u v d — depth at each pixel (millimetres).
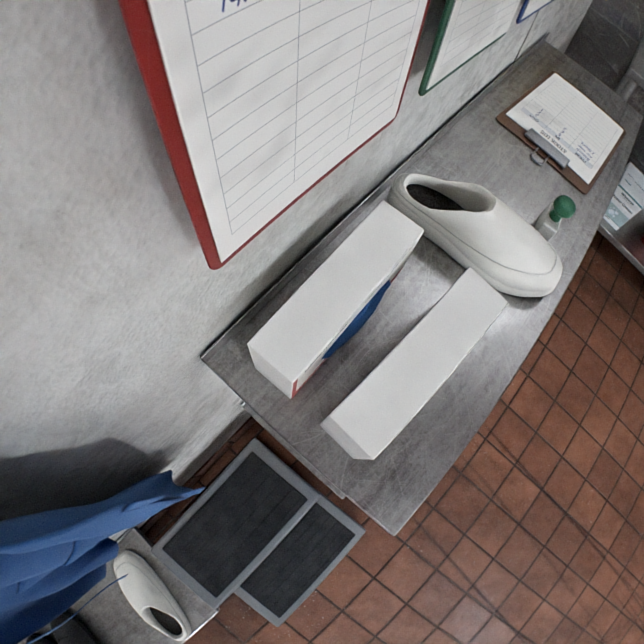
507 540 1259
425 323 430
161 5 115
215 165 209
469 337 425
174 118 165
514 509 1298
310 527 1077
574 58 1359
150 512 466
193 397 620
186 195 211
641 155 1416
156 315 352
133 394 427
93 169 189
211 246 271
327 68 219
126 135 191
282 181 279
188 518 900
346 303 436
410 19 241
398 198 582
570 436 1388
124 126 186
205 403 704
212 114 178
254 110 199
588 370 1481
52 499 432
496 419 1415
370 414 397
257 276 482
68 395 316
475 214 509
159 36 126
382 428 392
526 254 511
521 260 516
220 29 143
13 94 126
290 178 285
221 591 838
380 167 555
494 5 330
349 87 253
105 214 219
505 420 1413
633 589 1137
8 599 365
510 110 705
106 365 338
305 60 198
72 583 528
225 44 151
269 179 263
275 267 509
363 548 1260
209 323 465
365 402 401
